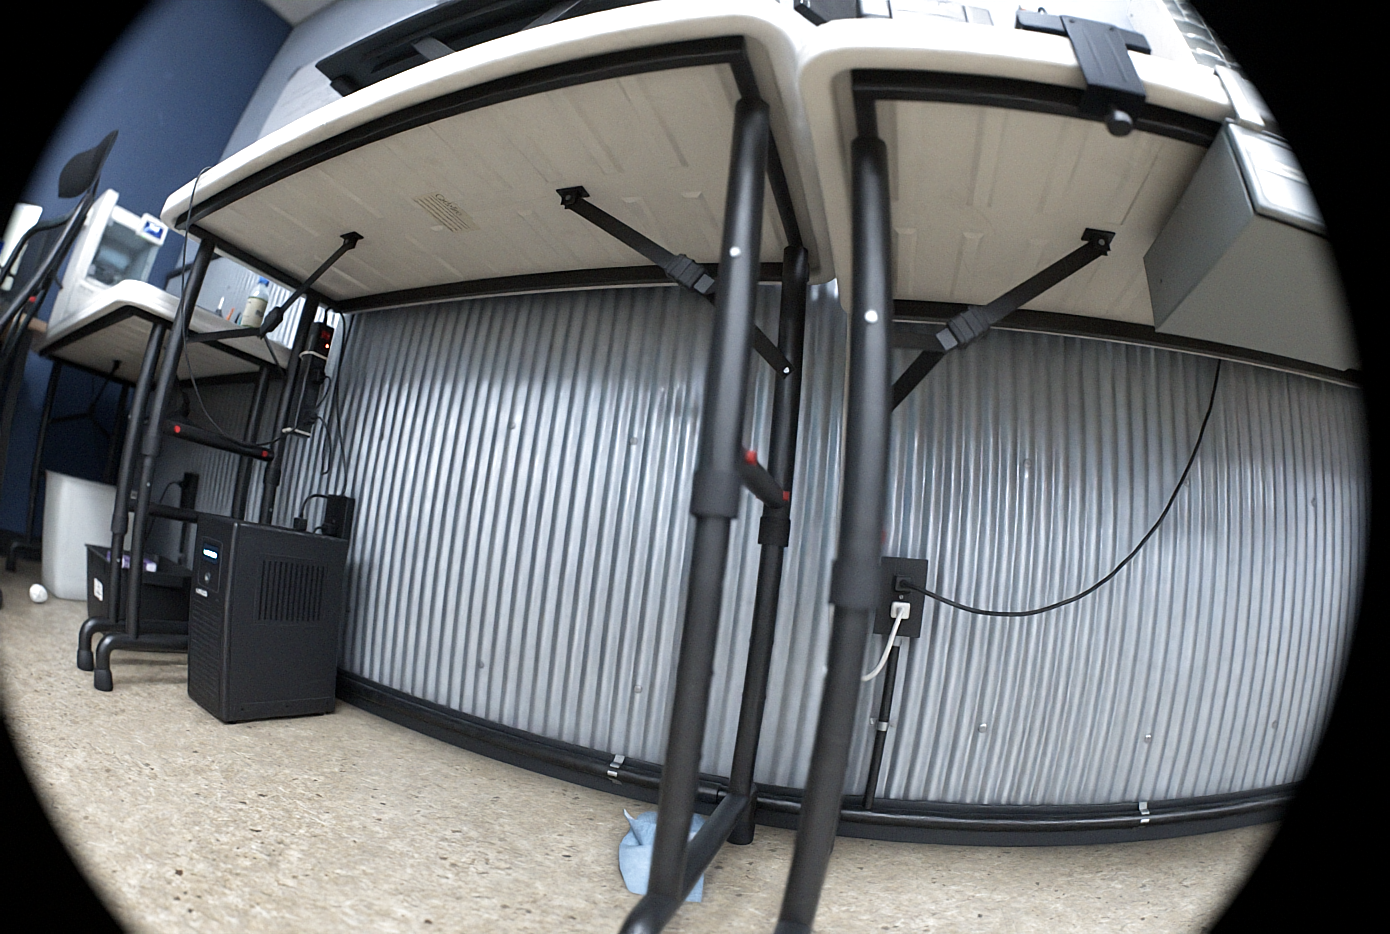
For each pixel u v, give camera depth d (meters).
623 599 1.064
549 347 1.198
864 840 0.847
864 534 0.471
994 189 0.586
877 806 0.858
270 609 0.961
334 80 1.026
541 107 0.653
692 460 1.067
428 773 0.927
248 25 1.899
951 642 0.883
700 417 1.075
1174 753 0.706
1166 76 0.322
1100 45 0.338
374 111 0.626
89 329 0.976
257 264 1.067
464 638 1.151
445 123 0.680
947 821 0.792
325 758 0.862
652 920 0.427
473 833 0.738
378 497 1.279
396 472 1.265
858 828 0.859
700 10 0.475
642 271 1.062
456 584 1.175
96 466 1.704
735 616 0.997
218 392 1.593
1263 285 0.376
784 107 0.593
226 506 1.473
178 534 1.559
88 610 1.092
